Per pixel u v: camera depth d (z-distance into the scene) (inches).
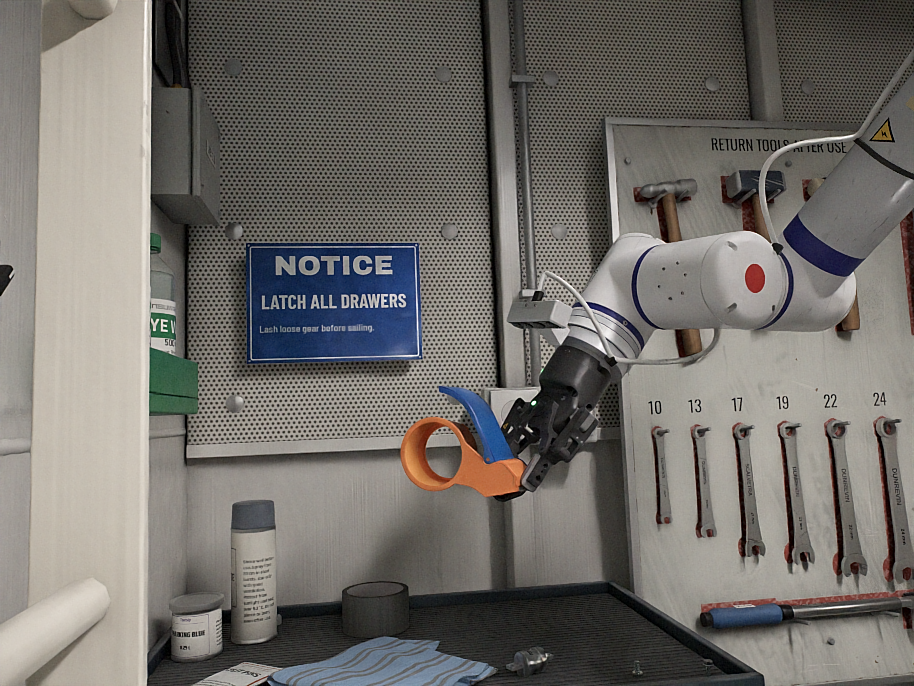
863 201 27.56
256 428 47.45
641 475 48.03
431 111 51.68
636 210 50.08
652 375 48.92
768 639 48.09
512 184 50.33
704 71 55.35
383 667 33.82
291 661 36.28
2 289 18.22
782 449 49.73
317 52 50.90
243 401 47.46
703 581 47.86
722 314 27.51
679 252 29.24
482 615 43.20
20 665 9.11
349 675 32.33
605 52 54.26
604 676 32.66
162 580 40.92
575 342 31.99
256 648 38.65
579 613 42.84
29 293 24.75
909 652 49.50
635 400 48.54
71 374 12.76
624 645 36.79
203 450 46.71
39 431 12.58
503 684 32.23
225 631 41.99
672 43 55.20
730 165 51.55
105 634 12.38
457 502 50.06
